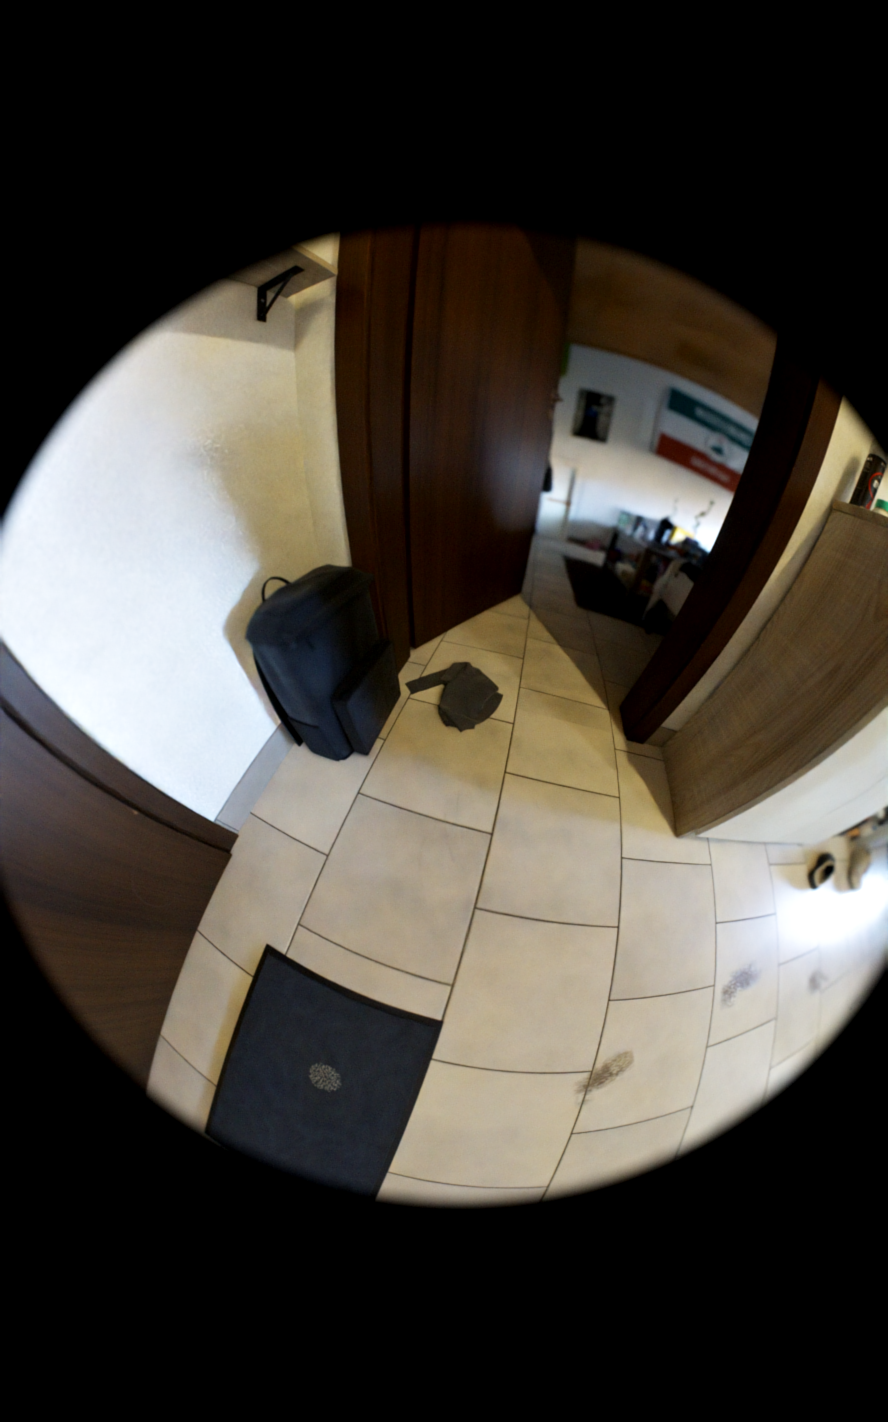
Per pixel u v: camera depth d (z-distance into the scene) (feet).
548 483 5.223
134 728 0.761
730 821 1.278
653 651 3.821
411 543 2.206
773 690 1.082
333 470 1.301
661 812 1.953
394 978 1.123
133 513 0.443
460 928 1.382
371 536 1.637
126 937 0.447
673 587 3.268
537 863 1.696
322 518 1.608
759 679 1.224
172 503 0.607
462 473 2.051
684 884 1.492
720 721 1.611
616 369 3.468
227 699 1.407
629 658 3.559
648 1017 0.832
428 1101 0.531
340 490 1.420
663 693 1.972
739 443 3.389
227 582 1.156
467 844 1.778
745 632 1.300
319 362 0.657
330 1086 0.503
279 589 1.262
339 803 1.896
